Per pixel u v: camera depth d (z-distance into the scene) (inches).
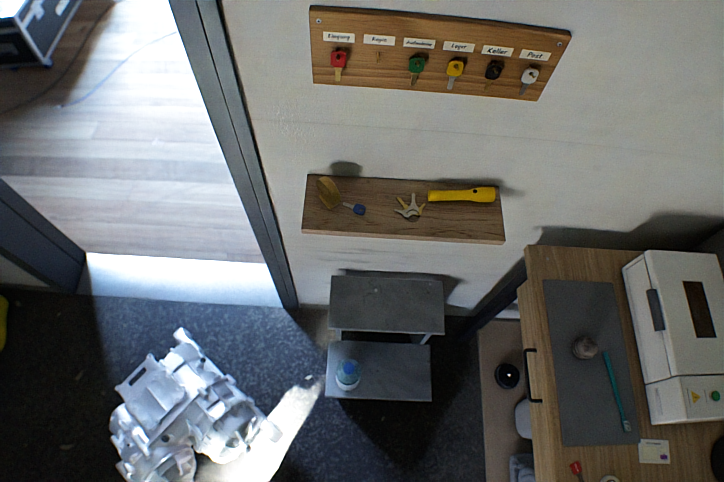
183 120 92.83
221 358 71.39
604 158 34.93
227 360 71.31
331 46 25.38
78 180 84.78
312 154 36.14
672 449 35.64
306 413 68.48
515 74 26.69
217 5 23.16
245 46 26.30
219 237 81.09
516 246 50.75
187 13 23.55
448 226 37.02
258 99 30.52
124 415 59.75
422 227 36.82
